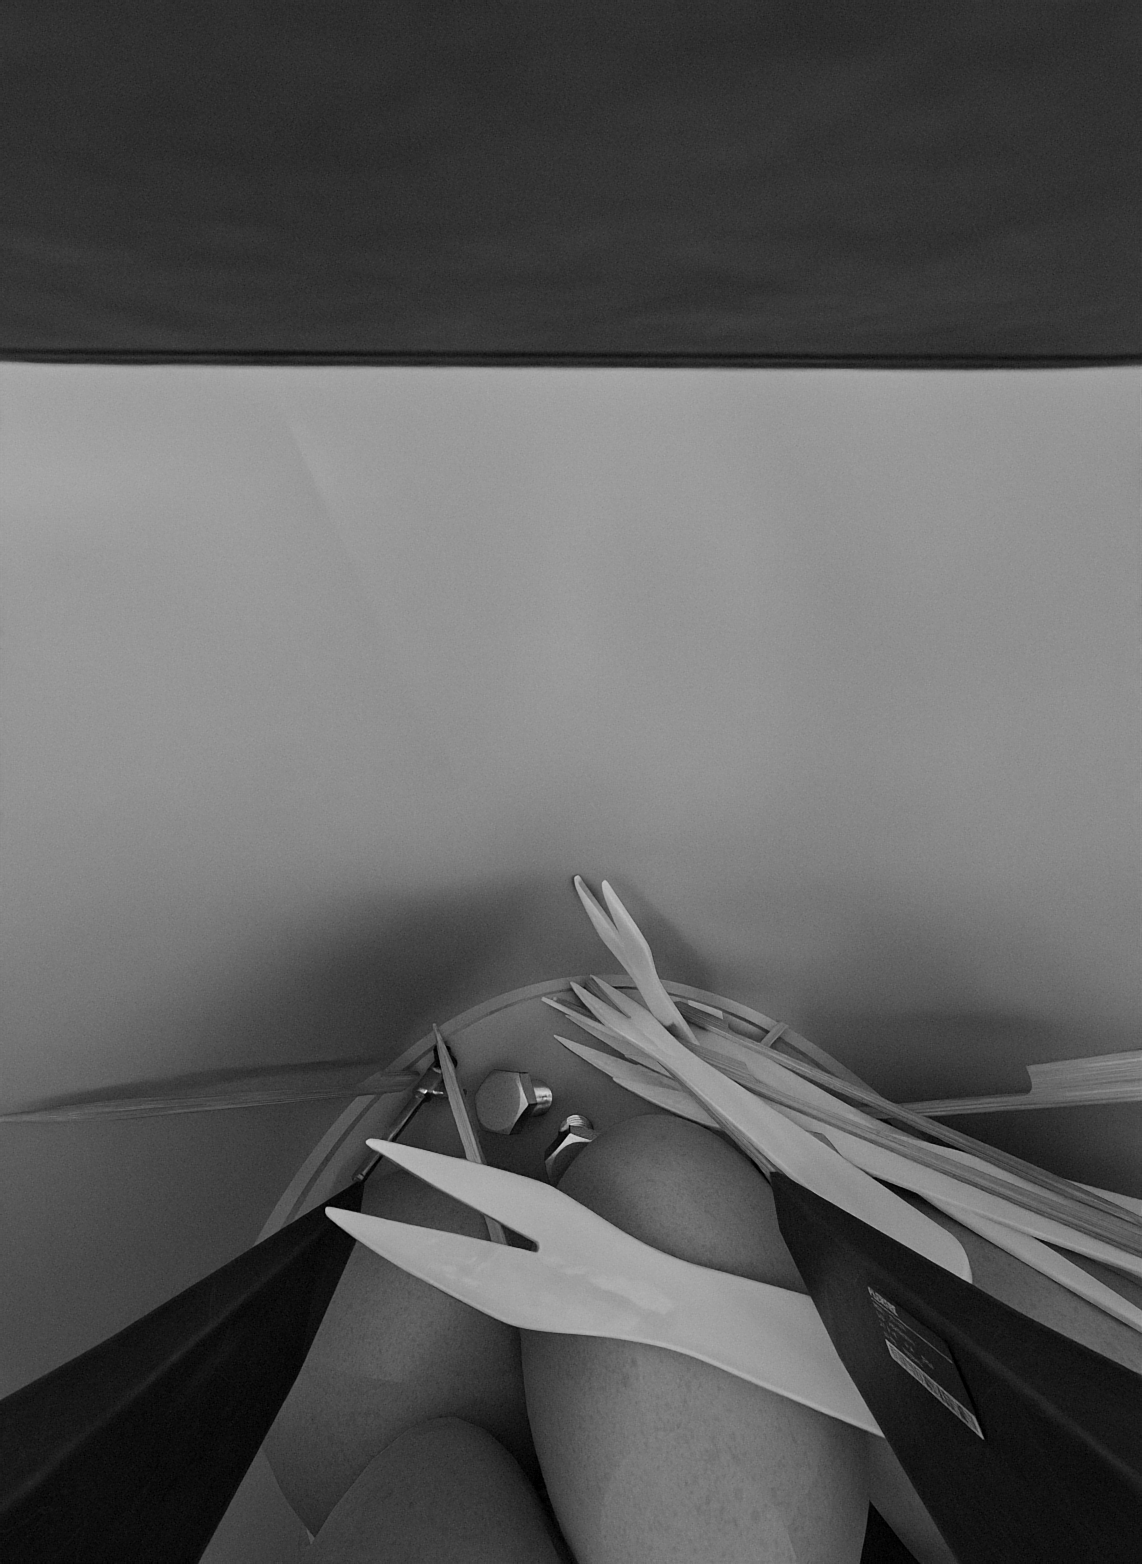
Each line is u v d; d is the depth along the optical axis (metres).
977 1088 0.107
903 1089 0.129
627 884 0.119
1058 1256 0.076
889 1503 0.068
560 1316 0.059
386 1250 0.061
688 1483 0.053
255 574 0.052
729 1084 0.112
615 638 0.063
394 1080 0.145
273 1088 0.117
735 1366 0.058
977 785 0.066
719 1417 0.056
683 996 0.170
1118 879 0.064
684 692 0.069
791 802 0.083
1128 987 0.072
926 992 0.103
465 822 0.093
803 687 0.065
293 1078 0.121
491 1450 0.065
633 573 0.056
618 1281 0.063
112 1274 0.090
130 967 0.077
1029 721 0.057
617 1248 0.066
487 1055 0.160
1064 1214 0.077
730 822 0.092
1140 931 0.066
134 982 0.079
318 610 0.056
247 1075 0.108
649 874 0.114
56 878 0.064
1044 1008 0.084
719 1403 0.057
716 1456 0.054
